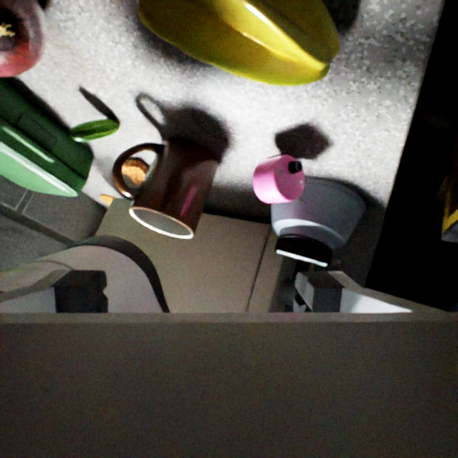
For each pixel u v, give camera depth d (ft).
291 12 0.555
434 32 0.574
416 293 4.970
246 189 1.396
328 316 0.173
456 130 2.352
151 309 0.907
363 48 0.641
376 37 0.612
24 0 0.703
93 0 0.741
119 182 1.065
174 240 1.703
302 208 1.137
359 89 0.733
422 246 5.223
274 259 1.482
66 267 0.689
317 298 0.292
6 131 1.185
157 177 1.104
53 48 0.942
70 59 0.963
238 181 1.350
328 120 0.855
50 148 1.330
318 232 1.147
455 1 3.020
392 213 5.484
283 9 0.551
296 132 0.942
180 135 1.161
